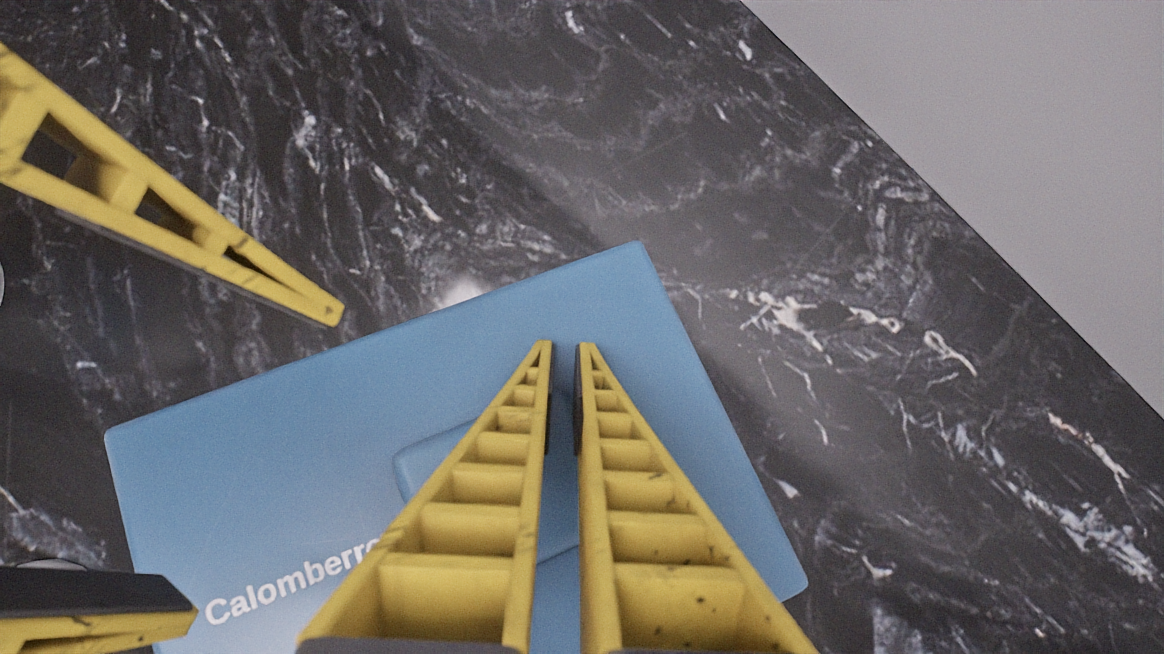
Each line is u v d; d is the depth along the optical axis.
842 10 0.289
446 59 0.333
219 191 0.324
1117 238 0.263
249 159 0.326
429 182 0.326
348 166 0.326
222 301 0.318
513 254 0.323
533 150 0.329
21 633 0.084
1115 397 0.321
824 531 0.312
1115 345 0.309
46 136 0.325
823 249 0.326
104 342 0.315
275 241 0.322
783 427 0.317
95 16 0.332
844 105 0.334
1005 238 0.315
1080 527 0.314
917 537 0.312
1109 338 0.309
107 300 0.317
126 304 0.317
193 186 0.324
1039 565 0.312
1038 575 0.311
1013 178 0.284
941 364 0.321
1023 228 0.301
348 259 0.321
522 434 0.121
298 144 0.327
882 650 0.306
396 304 0.320
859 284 0.325
